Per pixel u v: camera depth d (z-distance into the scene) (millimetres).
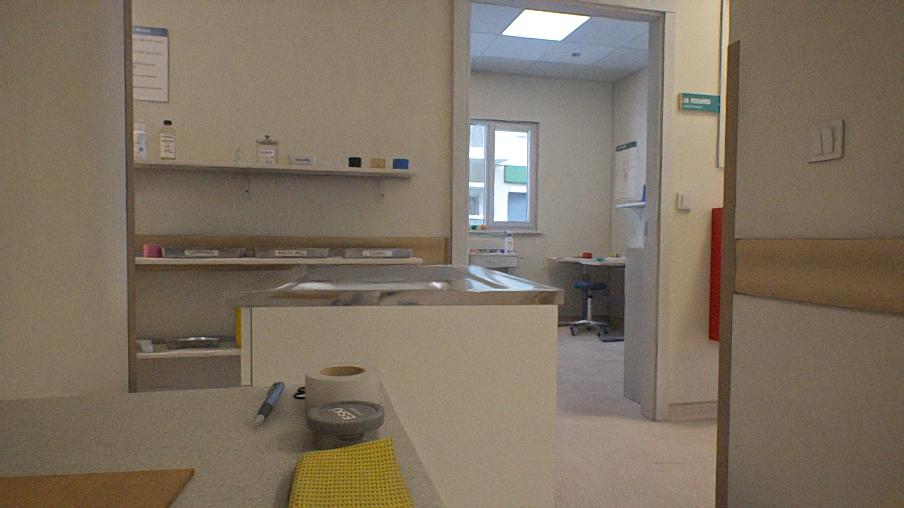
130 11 1127
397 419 508
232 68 2410
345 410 457
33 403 547
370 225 2581
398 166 2474
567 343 5221
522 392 1043
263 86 2444
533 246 6336
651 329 2986
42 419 499
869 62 1213
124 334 1094
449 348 1022
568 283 6459
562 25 4797
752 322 1533
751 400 1536
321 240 2506
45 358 764
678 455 2509
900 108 1150
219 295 2433
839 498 1283
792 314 1406
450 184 2665
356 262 2326
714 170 3019
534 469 1052
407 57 2592
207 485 369
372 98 2560
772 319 1467
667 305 2966
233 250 2226
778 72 1447
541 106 6294
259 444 443
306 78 2487
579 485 2192
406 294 1008
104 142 988
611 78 6356
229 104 2413
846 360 1265
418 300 1011
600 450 2561
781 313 1439
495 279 1341
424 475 388
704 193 3010
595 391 3564
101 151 973
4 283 661
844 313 1270
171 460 410
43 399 561
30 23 724
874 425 1203
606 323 5800
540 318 1042
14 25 684
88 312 915
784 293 1400
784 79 1429
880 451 1191
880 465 1191
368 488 338
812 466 1351
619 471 2329
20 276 698
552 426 1053
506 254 5876
